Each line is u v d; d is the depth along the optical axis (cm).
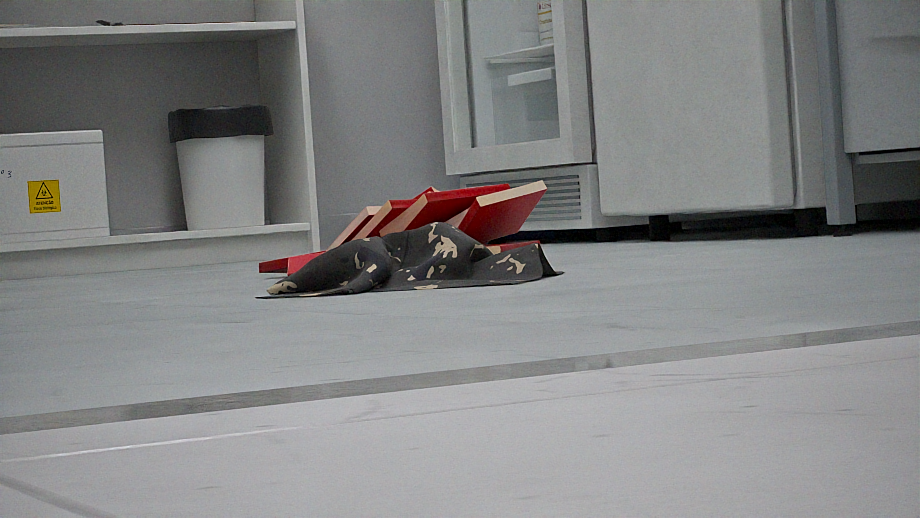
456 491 75.7
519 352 141.4
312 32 513.6
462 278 265.0
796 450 80.7
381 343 160.4
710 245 358.6
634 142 405.0
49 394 132.9
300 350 158.7
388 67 522.2
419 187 525.7
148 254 469.6
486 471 80.7
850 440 82.6
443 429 96.7
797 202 369.4
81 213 462.9
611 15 409.3
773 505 67.5
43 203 458.9
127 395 128.0
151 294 303.8
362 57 519.3
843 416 91.0
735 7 370.6
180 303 263.8
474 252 268.0
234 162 478.7
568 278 259.8
